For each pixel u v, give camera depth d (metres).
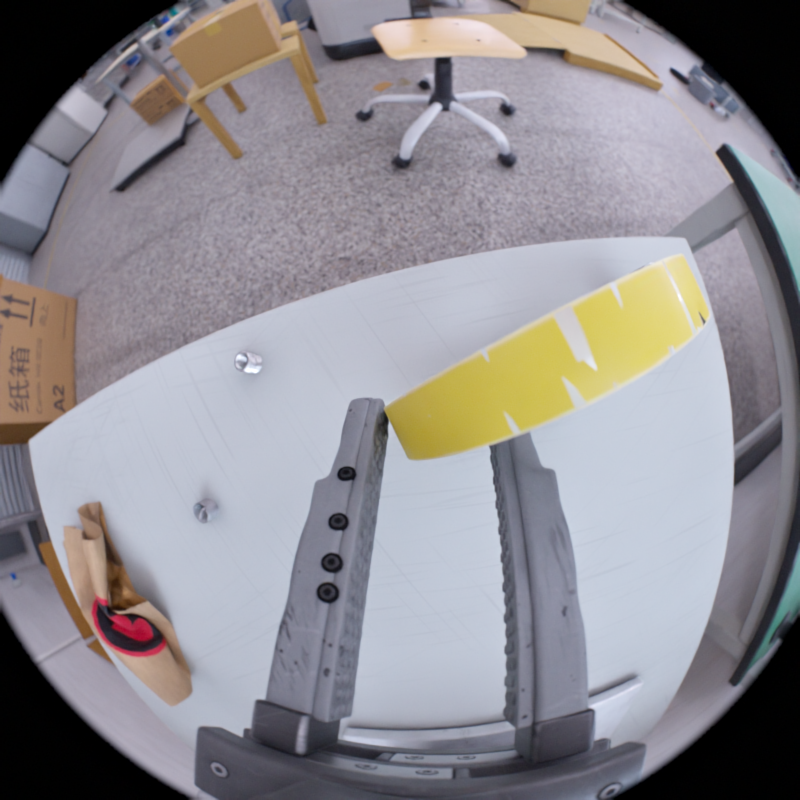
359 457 0.089
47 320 0.846
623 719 0.143
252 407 0.178
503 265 0.168
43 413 0.805
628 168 0.866
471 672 0.163
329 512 0.076
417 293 0.171
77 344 1.068
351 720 0.169
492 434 0.063
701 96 0.683
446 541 0.167
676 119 0.818
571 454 0.163
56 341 0.926
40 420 0.777
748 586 0.279
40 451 0.207
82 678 0.240
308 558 0.066
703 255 0.831
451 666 0.164
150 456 0.184
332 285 0.947
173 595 0.183
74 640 0.401
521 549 0.061
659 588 0.153
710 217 0.208
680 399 0.156
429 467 0.169
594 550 0.160
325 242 0.952
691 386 0.155
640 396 0.159
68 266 1.117
